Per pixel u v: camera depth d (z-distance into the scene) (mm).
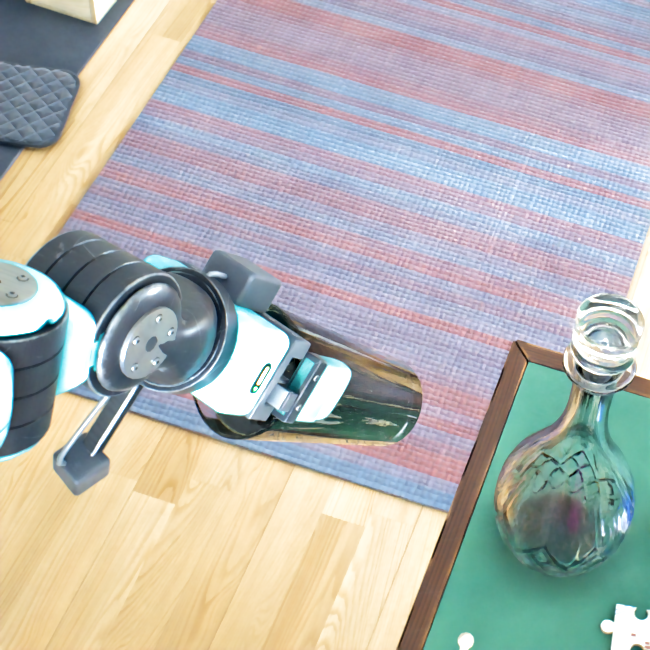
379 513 2217
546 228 2609
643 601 1372
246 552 2152
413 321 2446
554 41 2923
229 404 844
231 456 2250
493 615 1346
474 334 2443
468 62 2856
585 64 2891
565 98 2824
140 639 2049
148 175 2580
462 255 2548
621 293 2535
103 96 2694
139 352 758
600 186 2689
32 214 2502
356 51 2839
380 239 2549
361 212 2583
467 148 2710
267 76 2768
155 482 2207
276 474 2239
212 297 840
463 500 1417
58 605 2067
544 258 2565
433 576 1363
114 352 745
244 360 842
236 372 842
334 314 2436
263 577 2130
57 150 2599
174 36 2815
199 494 2203
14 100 2640
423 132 2723
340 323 2426
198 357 809
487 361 2412
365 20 2898
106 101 2687
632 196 2682
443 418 2332
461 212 2610
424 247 2549
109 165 2584
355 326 2425
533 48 2903
